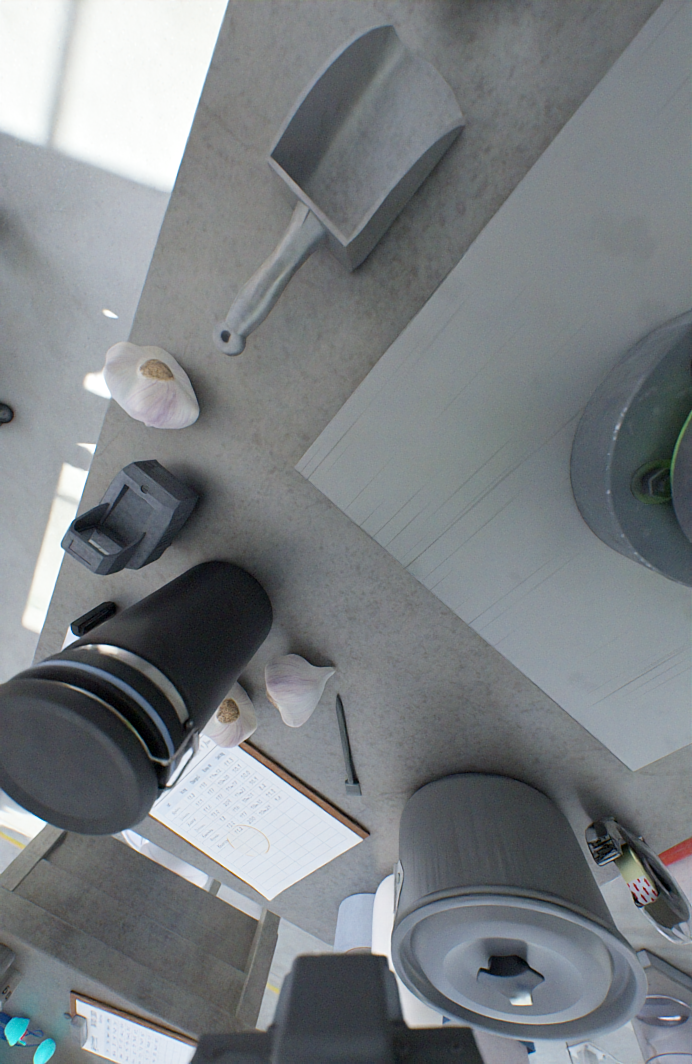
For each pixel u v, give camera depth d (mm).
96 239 1033
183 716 199
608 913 267
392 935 287
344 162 215
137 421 292
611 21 182
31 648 1628
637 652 268
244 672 360
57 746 169
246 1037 111
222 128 221
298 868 442
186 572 302
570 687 286
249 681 363
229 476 295
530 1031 296
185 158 229
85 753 167
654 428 181
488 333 218
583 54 187
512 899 244
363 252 211
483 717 332
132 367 232
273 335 255
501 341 218
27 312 1133
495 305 212
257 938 728
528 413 228
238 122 219
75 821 186
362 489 261
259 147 221
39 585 1497
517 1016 286
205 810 434
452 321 219
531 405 226
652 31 168
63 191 1007
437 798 336
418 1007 314
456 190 213
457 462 245
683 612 253
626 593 255
